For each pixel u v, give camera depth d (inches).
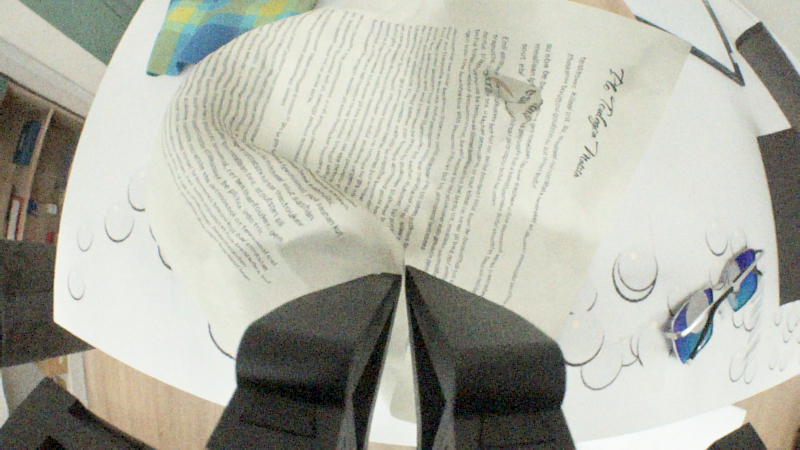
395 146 5.63
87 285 5.91
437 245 5.19
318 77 5.32
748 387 4.44
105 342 5.69
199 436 32.99
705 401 4.63
